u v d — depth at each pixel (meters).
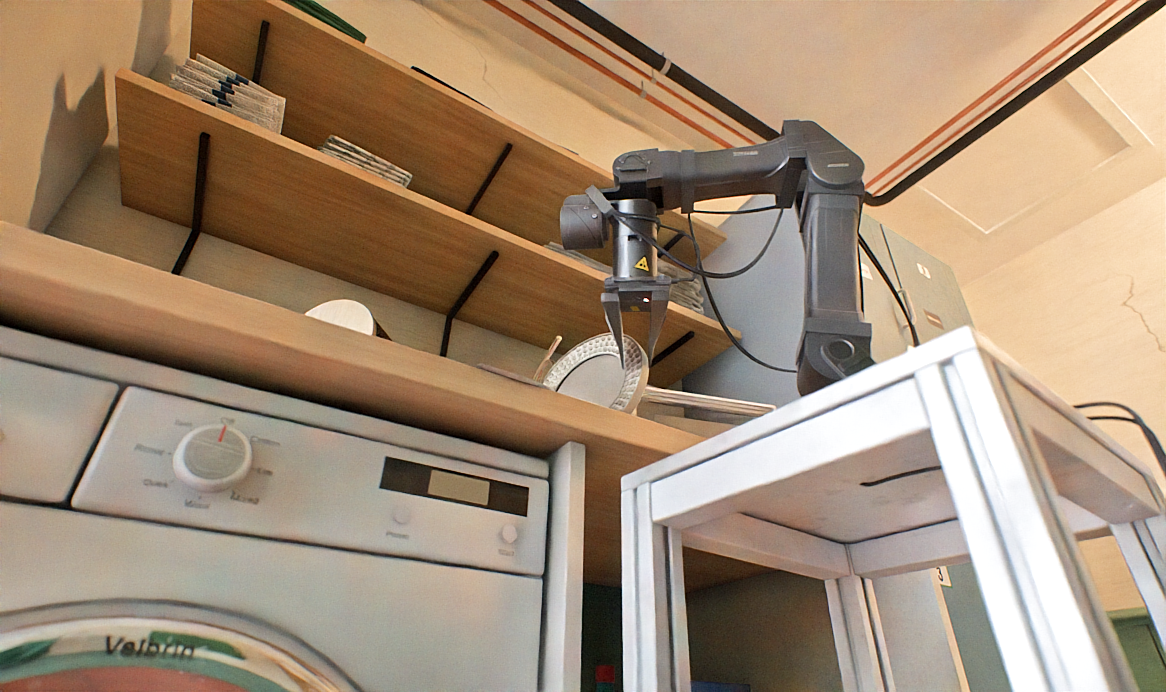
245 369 0.527
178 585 0.436
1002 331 2.832
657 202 0.823
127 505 0.437
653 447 0.669
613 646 1.229
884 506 0.608
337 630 0.478
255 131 0.954
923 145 2.232
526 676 0.542
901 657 0.903
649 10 1.908
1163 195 2.441
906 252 1.707
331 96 1.250
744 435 0.480
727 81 2.112
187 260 1.106
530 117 1.866
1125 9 1.814
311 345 0.507
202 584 0.444
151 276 0.462
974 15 1.912
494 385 0.590
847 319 0.627
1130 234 2.501
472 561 0.559
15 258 0.419
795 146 0.751
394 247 1.171
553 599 0.580
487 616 0.547
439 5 1.866
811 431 0.433
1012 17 1.917
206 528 0.464
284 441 0.515
